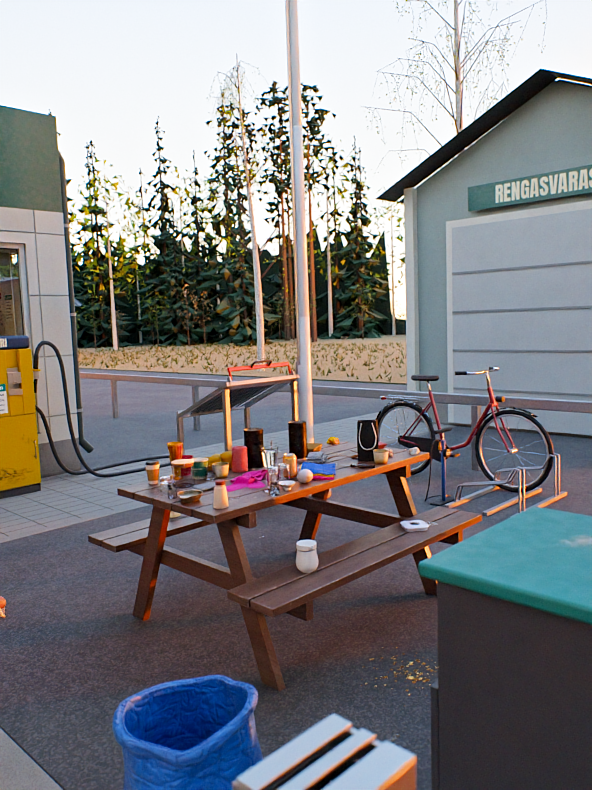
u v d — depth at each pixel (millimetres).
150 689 1666
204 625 3269
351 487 5861
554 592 1153
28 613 3478
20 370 5922
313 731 908
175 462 3074
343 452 3759
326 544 4391
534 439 7802
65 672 2867
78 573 4023
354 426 9198
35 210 6479
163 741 1738
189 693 1742
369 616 3306
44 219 6547
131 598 3625
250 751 1561
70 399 6832
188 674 2816
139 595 3340
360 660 2882
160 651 3023
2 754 2323
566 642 1137
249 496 2874
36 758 2297
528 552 1351
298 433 3581
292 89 5257
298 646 3025
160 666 2890
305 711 2519
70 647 3091
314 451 3708
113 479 6484
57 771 2226
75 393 6868
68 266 6854
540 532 1472
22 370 5932
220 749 1508
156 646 3072
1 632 3269
